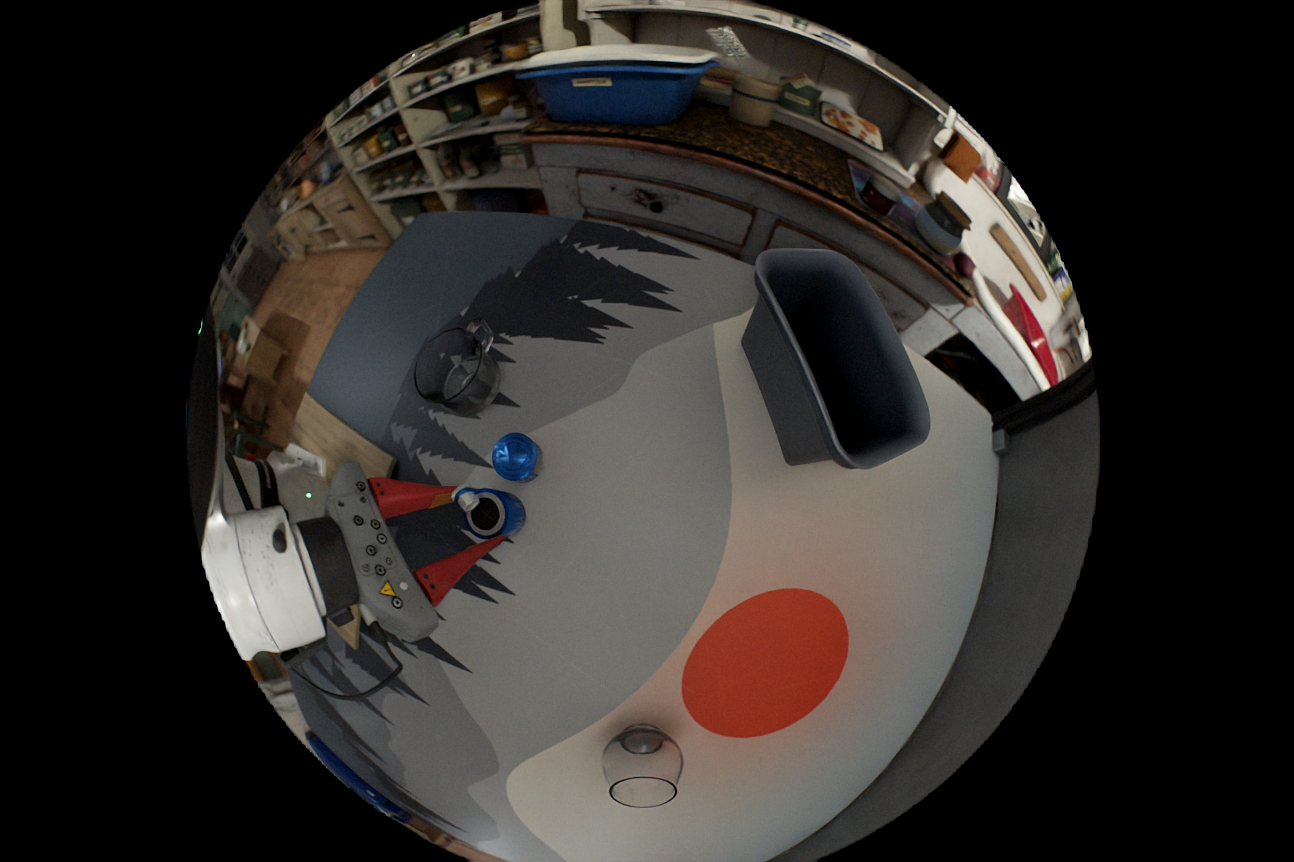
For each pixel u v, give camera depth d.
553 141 0.470
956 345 1.085
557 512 0.338
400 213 1.198
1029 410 0.257
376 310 0.398
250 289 1.232
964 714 0.153
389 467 0.333
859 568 0.325
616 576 0.324
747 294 0.402
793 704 0.285
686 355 0.379
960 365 0.974
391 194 0.989
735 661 0.303
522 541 0.330
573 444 0.354
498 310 0.391
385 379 0.370
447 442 0.352
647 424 0.360
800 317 0.356
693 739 0.276
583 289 0.398
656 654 0.305
